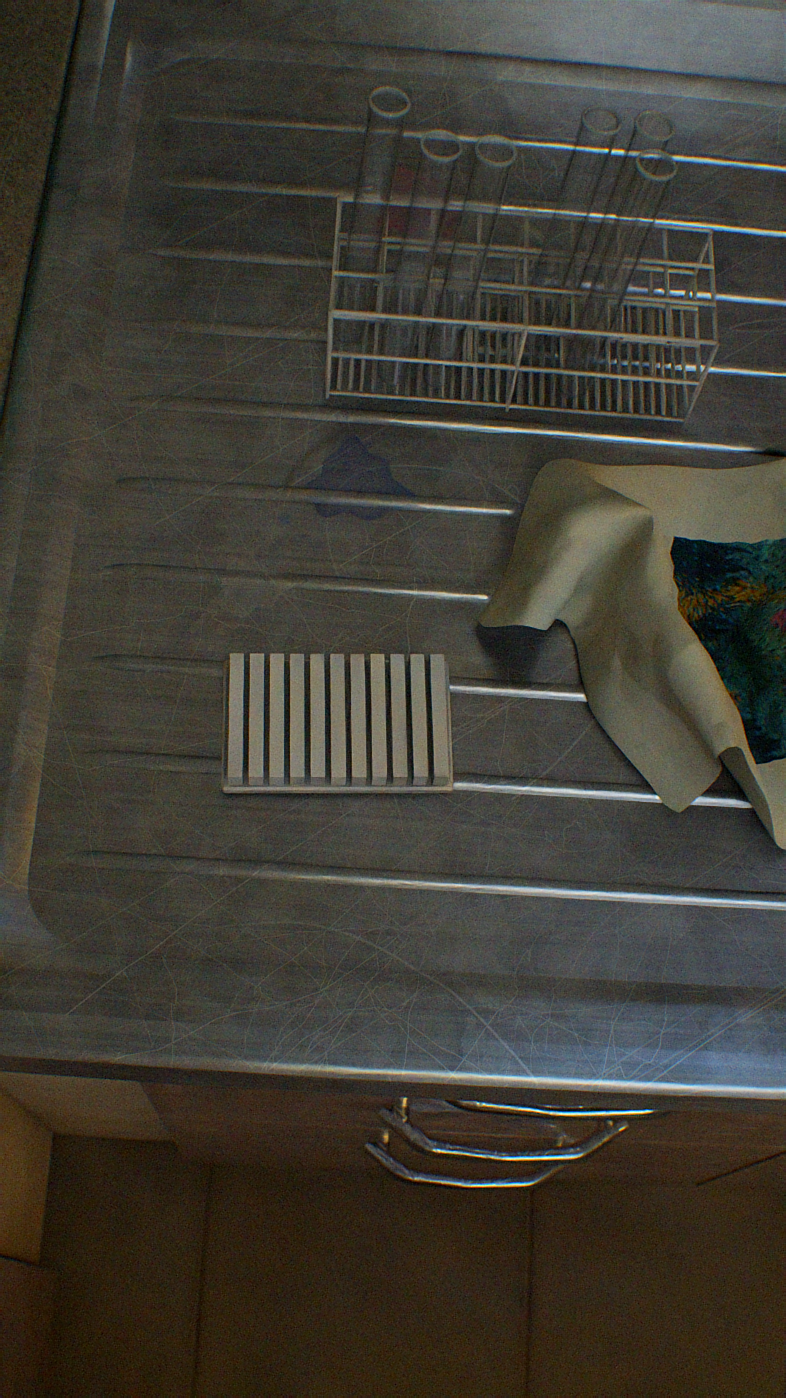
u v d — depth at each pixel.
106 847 0.649
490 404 0.733
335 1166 1.319
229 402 0.730
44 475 0.706
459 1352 1.391
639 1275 1.426
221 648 0.686
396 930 0.643
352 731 0.656
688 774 0.652
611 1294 1.418
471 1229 1.434
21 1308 1.138
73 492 0.708
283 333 0.747
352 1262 1.416
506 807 0.666
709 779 0.643
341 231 0.775
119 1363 1.371
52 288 0.743
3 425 0.714
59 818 0.653
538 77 0.820
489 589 0.702
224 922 0.640
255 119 0.797
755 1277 1.430
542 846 0.660
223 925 0.640
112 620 0.688
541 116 0.812
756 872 0.661
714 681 0.608
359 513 0.715
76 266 0.751
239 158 0.789
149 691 0.676
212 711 0.675
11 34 0.805
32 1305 1.187
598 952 0.645
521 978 0.638
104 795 0.658
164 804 0.658
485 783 0.667
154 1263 1.406
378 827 0.659
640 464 0.734
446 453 0.730
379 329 0.711
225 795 0.661
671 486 0.720
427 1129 1.056
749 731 0.681
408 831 0.659
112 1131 1.313
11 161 0.772
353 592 0.699
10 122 0.782
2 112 0.784
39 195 0.766
